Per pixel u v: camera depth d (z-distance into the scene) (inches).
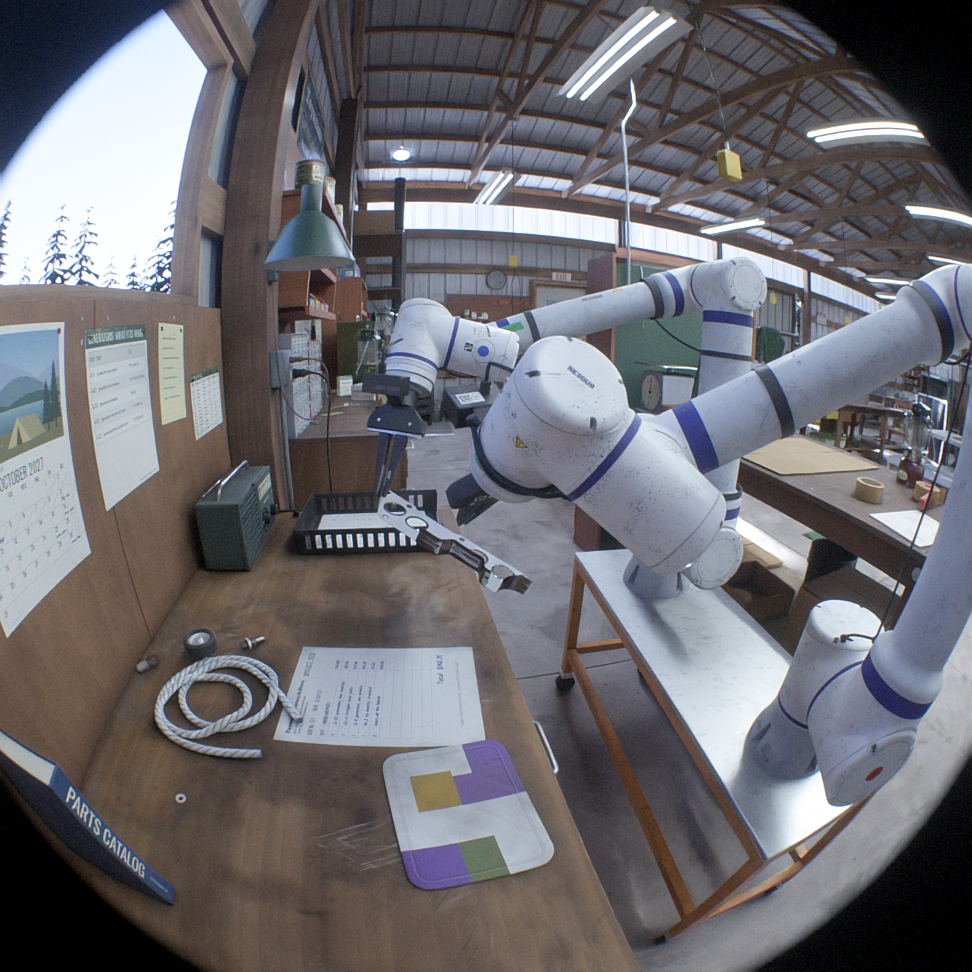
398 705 23.88
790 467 51.74
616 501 15.45
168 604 29.98
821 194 198.85
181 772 16.52
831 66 44.78
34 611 13.68
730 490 38.00
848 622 22.08
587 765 50.22
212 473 42.32
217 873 11.44
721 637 39.91
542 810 17.14
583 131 188.83
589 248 262.84
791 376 17.26
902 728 12.39
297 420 57.51
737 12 73.04
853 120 51.63
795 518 46.66
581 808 43.67
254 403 48.03
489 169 222.31
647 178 227.22
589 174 208.08
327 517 48.87
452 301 257.77
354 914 11.25
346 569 38.96
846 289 305.12
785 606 61.73
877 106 77.73
